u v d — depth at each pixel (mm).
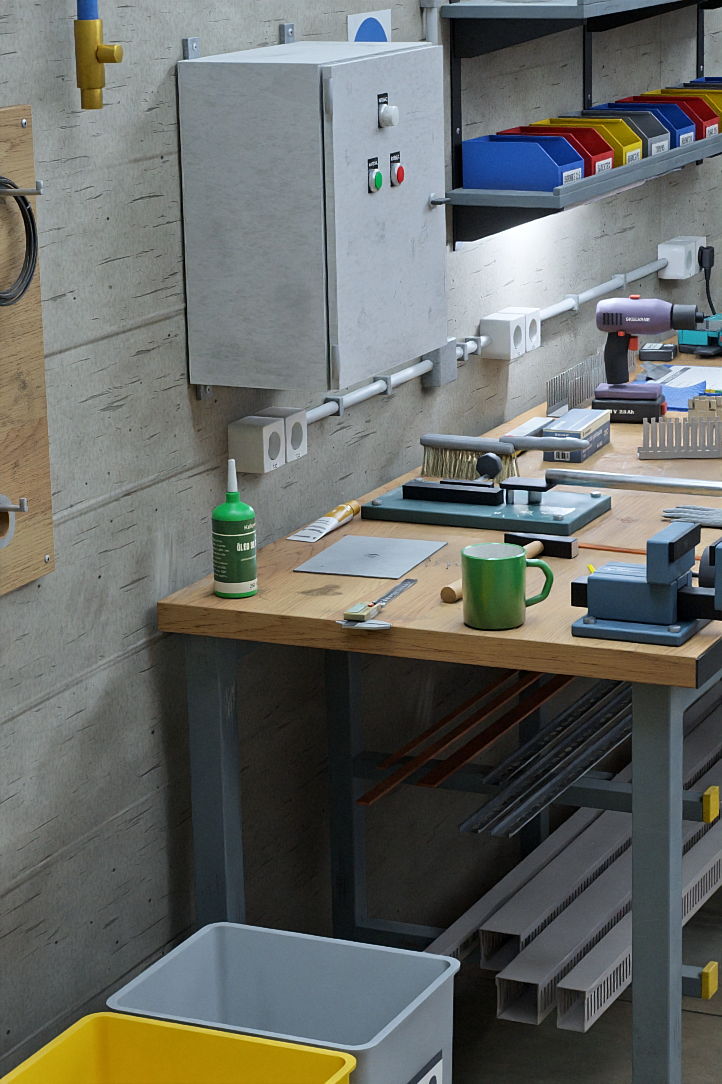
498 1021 4470
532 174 4356
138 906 3655
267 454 3773
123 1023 3289
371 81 3581
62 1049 3231
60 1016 3491
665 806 3379
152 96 3514
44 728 3397
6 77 3201
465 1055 4347
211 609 3557
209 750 3638
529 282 4756
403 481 4235
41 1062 3190
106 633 3518
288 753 4035
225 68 3528
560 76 4810
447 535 3897
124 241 3479
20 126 3201
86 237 3394
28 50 3239
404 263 3723
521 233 4704
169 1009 3466
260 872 3982
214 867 3677
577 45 4873
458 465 4241
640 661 3321
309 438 4013
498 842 4838
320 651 4106
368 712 4284
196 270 3613
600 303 4603
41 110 3276
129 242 3491
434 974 3449
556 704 5049
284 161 3523
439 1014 3394
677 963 3456
